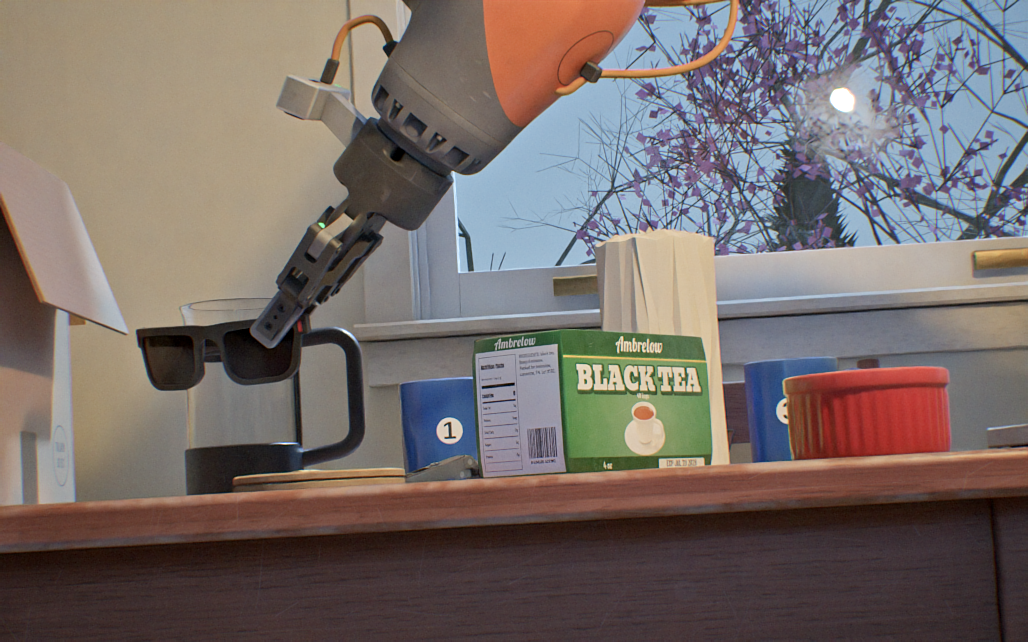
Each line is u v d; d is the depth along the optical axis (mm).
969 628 1054
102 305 1756
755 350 2450
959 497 1007
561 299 2514
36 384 1706
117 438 2504
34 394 1698
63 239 1709
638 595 1067
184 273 2517
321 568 1079
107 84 2546
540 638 1068
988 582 1055
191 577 1083
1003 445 1636
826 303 2429
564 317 2448
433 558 1075
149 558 1085
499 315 2457
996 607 1054
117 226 2528
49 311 1765
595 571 1069
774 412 1682
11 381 1629
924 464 1007
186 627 1081
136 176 2533
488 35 1360
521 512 1018
